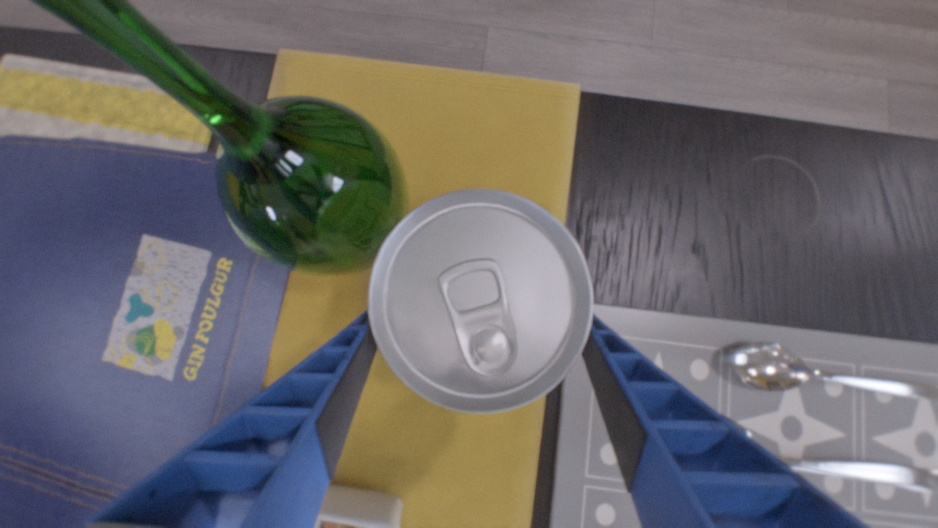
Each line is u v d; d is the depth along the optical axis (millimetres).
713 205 230
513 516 206
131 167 236
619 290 224
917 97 1019
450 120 241
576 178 235
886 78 1030
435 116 242
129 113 245
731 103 1030
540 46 1069
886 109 1016
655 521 72
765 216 228
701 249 227
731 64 1047
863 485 201
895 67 1034
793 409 207
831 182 230
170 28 1110
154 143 241
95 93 248
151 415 215
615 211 231
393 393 218
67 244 230
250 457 71
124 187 234
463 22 1086
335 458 90
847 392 208
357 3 1105
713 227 228
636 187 233
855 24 1056
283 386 94
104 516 59
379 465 212
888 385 203
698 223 229
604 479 205
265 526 62
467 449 212
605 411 99
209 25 1108
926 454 202
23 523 206
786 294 221
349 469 213
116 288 225
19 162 239
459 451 212
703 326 215
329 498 191
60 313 224
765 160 234
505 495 208
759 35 1058
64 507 207
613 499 203
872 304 219
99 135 243
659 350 214
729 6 1073
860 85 1029
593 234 230
